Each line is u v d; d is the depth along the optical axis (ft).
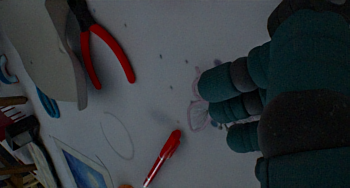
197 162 0.942
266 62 0.333
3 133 2.169
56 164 2.252
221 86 0.372
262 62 0.336
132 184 1.388
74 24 1.117
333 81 0.198
